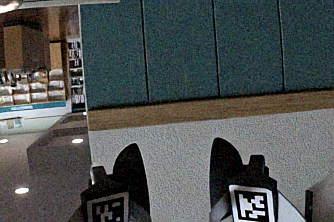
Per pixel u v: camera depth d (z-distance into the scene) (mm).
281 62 680
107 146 670
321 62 690
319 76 693
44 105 11988
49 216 5162
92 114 636
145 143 678
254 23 664
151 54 648
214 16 656
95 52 635
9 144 10531
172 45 651
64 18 6668
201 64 661
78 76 12275
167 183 693
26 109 11920
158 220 699
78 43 12039
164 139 682
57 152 7193
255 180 147
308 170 728
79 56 11988
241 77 673
